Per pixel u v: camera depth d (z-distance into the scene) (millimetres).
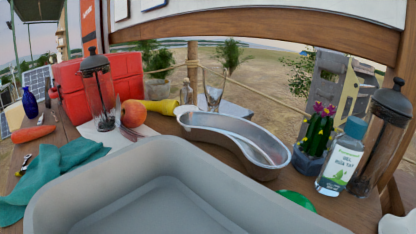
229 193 178
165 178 249
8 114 918
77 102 376
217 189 190
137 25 628
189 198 224
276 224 142
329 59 1087
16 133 265
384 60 196
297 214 127
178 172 241
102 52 807
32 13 2461
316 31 268
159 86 489
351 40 229
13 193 131
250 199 159
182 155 223
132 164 210
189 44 985
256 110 2640
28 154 259
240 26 368
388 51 185
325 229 109
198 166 204
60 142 321
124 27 687
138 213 194
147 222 184
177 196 227
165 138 234
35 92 1663
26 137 288
